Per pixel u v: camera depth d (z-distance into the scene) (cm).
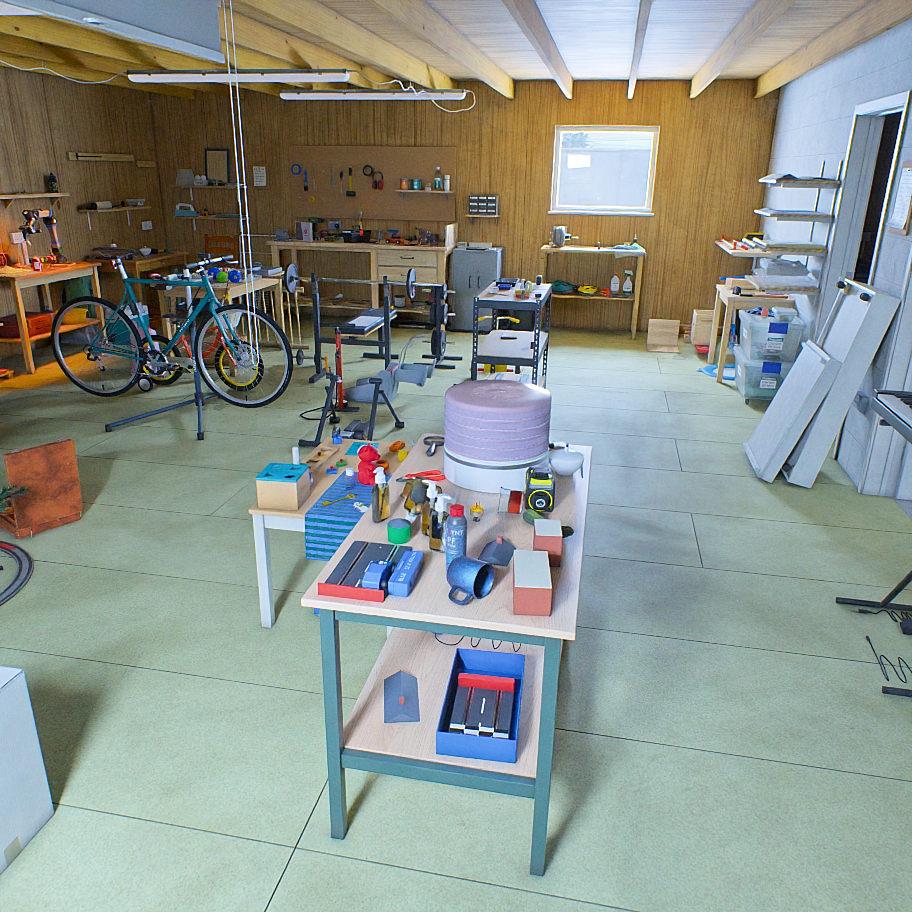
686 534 373.8
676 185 789.6
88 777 220.4
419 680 219.6
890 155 743.2
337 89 720.0
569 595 176.5
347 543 199.3
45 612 300.8
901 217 398.5
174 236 917.8
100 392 530.1
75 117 751.2
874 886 190.6
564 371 674.2
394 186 843.9
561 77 627.2
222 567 336.3
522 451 228.3
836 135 535.7
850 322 418.8
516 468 229.0
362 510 271.9
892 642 290.0
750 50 571.2
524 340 566.1
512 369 639.7
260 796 214.6
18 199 688.2
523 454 228.8
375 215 858.9
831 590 325.5
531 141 802.8
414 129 821.9
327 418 538.1
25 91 686.1
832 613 308.5
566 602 173.6
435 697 212.6
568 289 814.7
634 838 203.0
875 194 756.9
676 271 818.2
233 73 582.3
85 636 285.9
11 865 192.6
